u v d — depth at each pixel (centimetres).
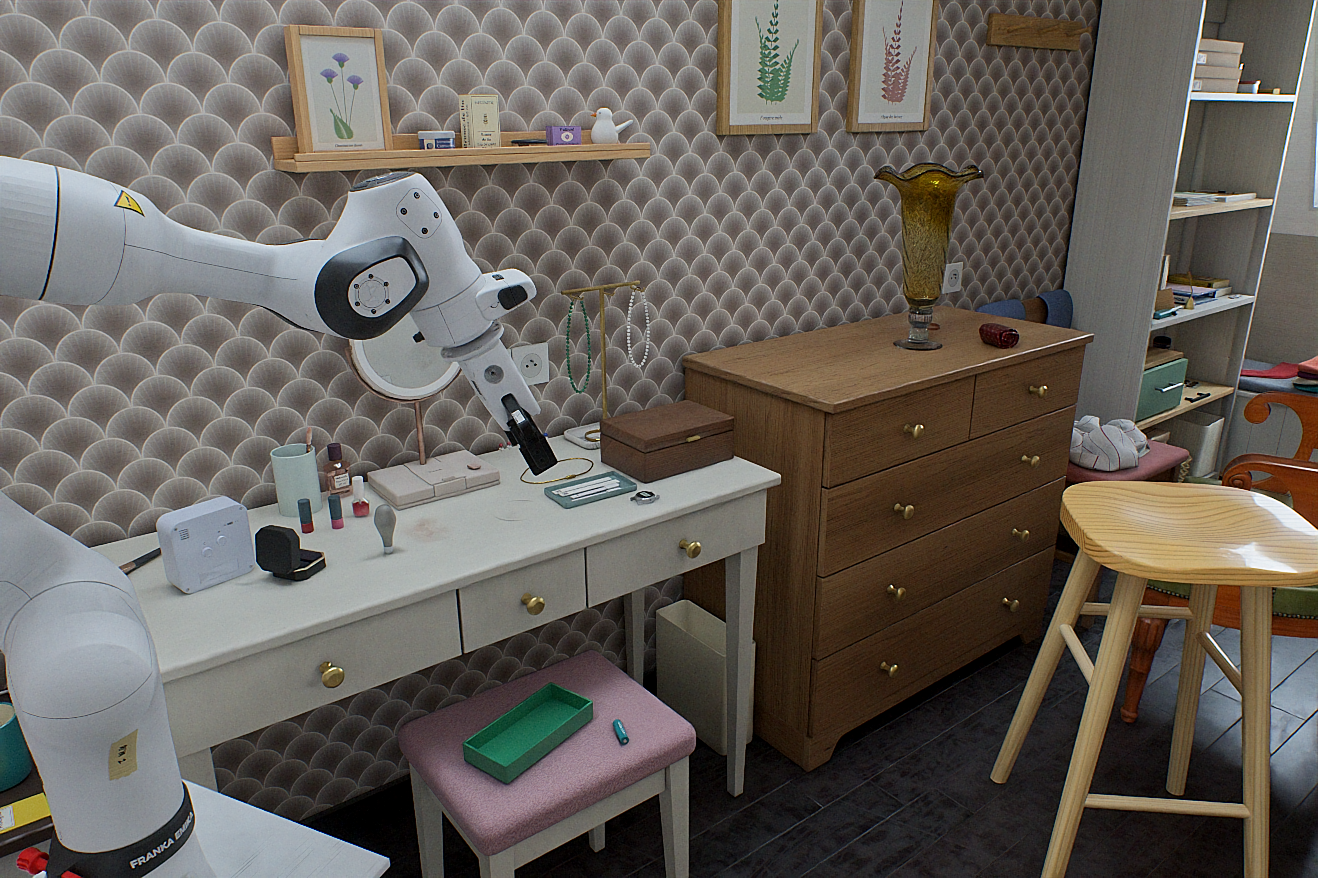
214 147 144.8
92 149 135.1
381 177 92.7
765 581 207.1
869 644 209.4
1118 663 158.9
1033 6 260.0
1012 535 236.3
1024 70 265.2
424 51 160.7
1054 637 184.8
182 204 144.2
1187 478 254.4
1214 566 143.9
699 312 214.7
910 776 207.9
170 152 141.3
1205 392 336.4
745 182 212.8
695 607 227.2
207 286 90.2
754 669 212.9
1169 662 249.7
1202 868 181.4
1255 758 159.5
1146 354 312.9
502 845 132.0
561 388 196.9
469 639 143.7
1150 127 273.6
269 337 157.6
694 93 197.6
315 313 88.8
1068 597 180.1
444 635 140.7
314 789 186.0
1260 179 321.6
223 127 144.8
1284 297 369.5
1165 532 156.0
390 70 158.1
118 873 84.6
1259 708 157.5
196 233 88.6
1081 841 188.6
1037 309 287.2
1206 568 144.0
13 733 122.2
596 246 192.8
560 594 152.5
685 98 196.5
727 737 198.3
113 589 82.9
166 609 128.6
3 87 126.9
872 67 225.4
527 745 146.0
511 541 148.6
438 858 160.9
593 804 145.0
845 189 233.3
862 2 217.2
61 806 82.7
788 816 196.1
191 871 89.5
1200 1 255.9
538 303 188.0
